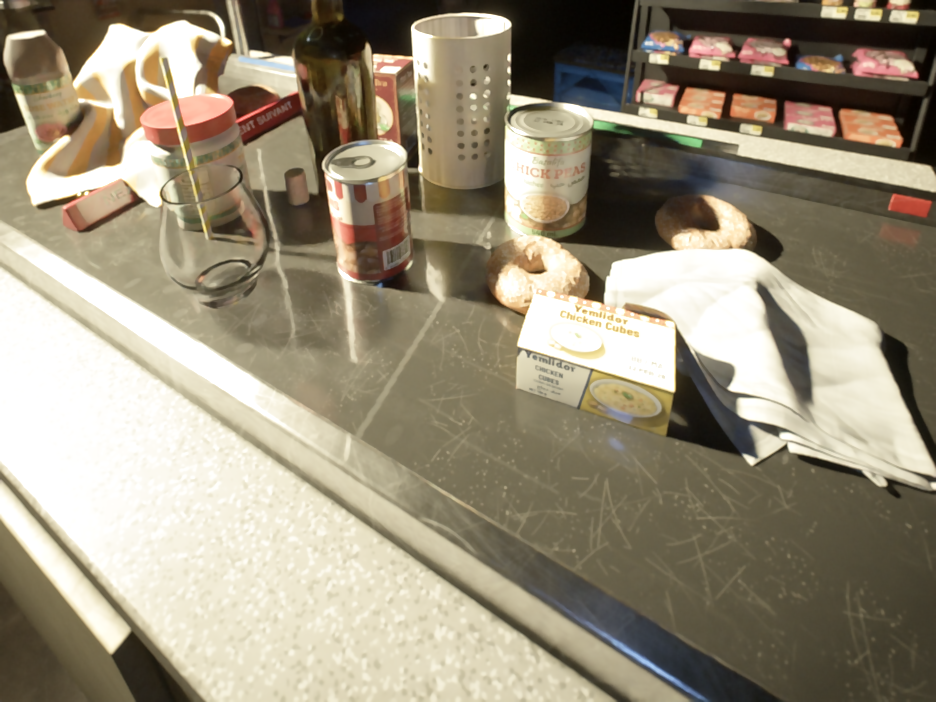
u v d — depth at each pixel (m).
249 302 0.455
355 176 0.441
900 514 0.286
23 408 0.367
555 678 0.232
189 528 0.293
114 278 0.490
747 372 0.349
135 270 0.500
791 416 0.321
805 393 0.338
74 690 0.846
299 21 3.163
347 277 0.476
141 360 0.403
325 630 0.250
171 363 0.371
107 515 0.301
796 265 0.472
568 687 0.229
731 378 0.352
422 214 0.569
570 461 0.319
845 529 0.281
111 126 0.753
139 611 0.260
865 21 1.765
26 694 0.844
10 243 0.497
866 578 0.261
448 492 0.305
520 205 0.517
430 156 0.618
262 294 0.463
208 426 0.349
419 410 0.354
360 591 0.264
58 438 0.345
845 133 1.717
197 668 0.239
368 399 0.363
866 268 0.466
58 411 0.364
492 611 0.260
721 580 0.262
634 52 1.947
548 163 0.485
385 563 0.274
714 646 0.240
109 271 0.500
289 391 0.372
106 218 0.584
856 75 1.622
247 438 0.347
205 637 0.249
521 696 0.227
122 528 0.294
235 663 0.241
